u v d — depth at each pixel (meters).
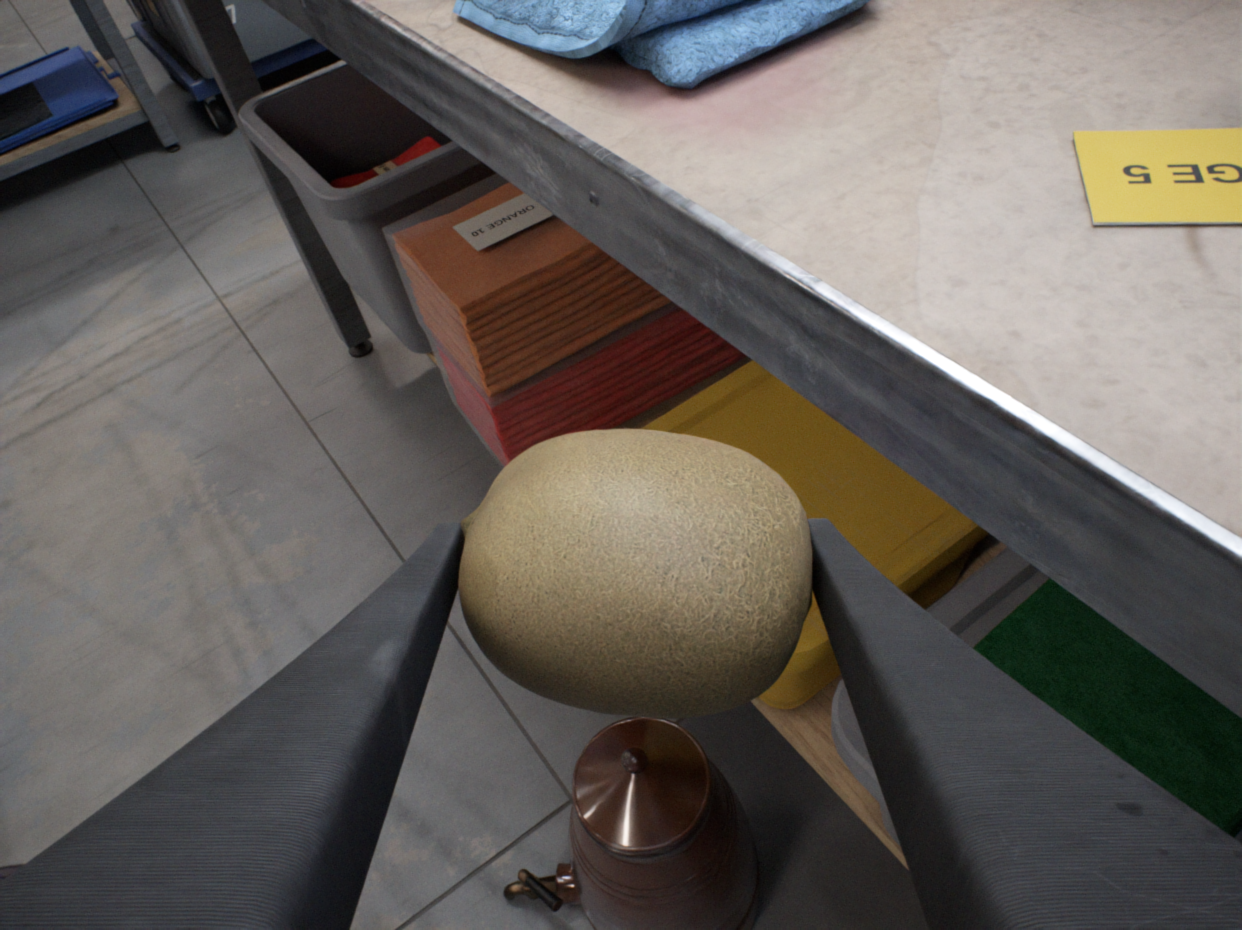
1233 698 0.205
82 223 2.240
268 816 0.074
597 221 0.350
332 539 1.452
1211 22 0.329
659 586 0.107
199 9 1.260
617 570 0.107
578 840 0.853
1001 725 0.084
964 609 0.735
